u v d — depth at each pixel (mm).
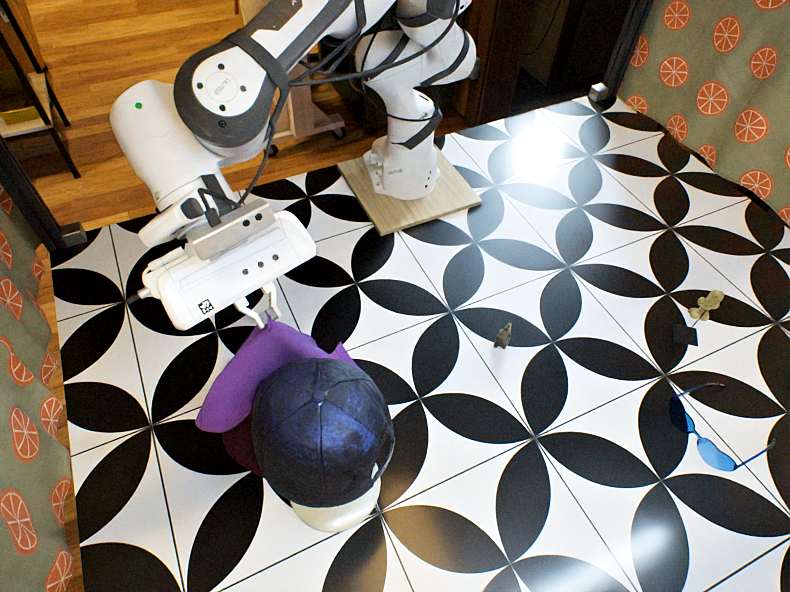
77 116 2955
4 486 727
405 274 1212
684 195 1408
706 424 1003
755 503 916
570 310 1161
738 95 1369
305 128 2646
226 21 3689
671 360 1088
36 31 3516
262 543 853
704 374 1070
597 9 2856
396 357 1074
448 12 797
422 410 1004
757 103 1315
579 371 1066
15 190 1090
